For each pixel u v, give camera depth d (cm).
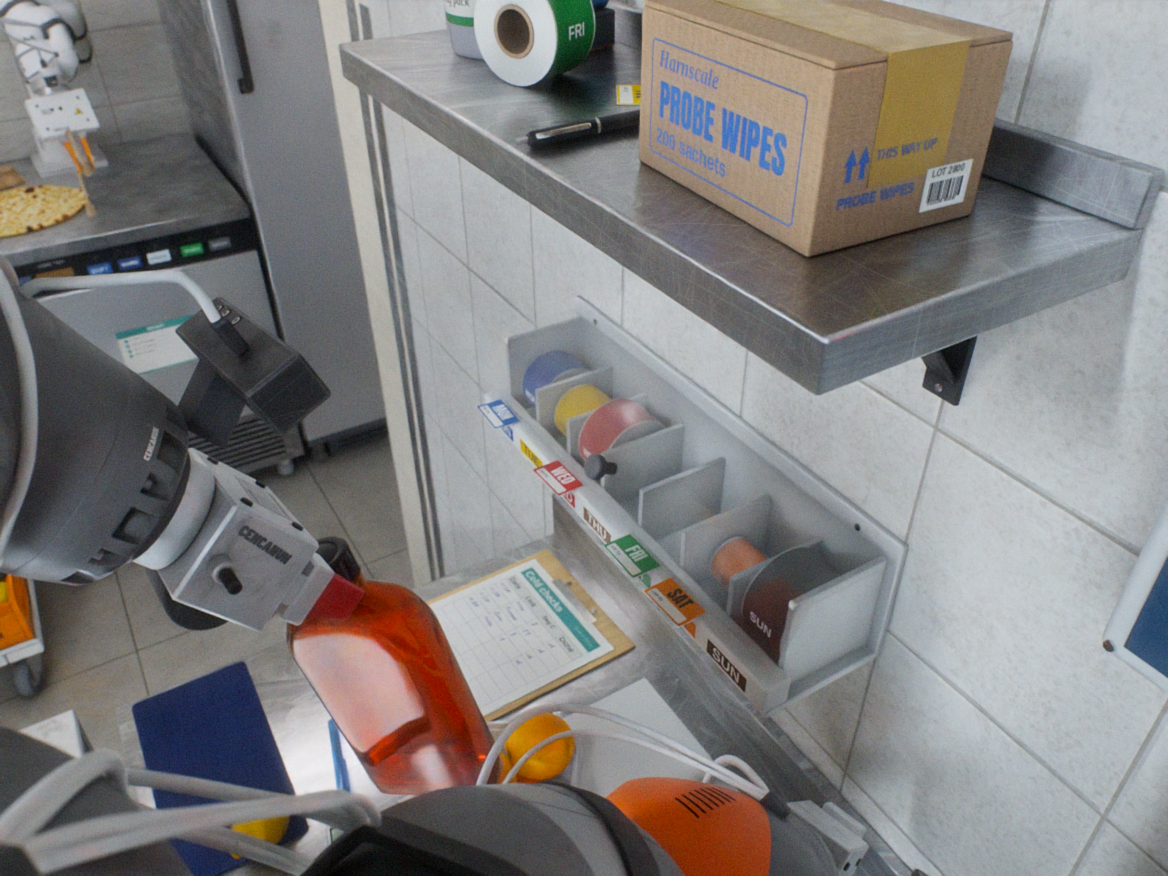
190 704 106.7
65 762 23.2
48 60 208.7
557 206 55.1
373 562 256.6
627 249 49.7
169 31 260.9
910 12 47.0
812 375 39.7
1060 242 45.8
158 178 248.0
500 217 116.5
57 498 36.8
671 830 46.5
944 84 42.7
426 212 139.4
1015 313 44.9
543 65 67.3
